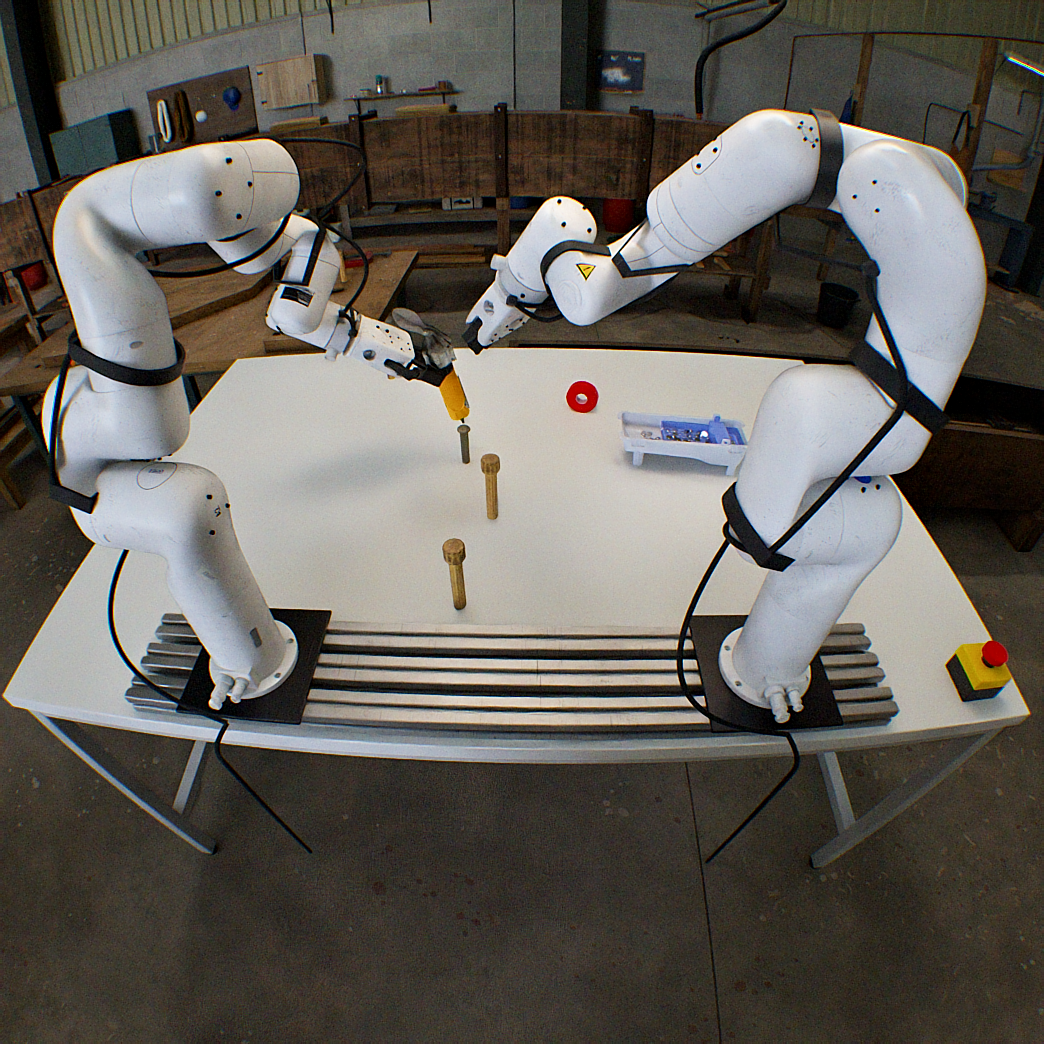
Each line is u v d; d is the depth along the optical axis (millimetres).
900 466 417
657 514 987
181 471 505
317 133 2905
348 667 727
